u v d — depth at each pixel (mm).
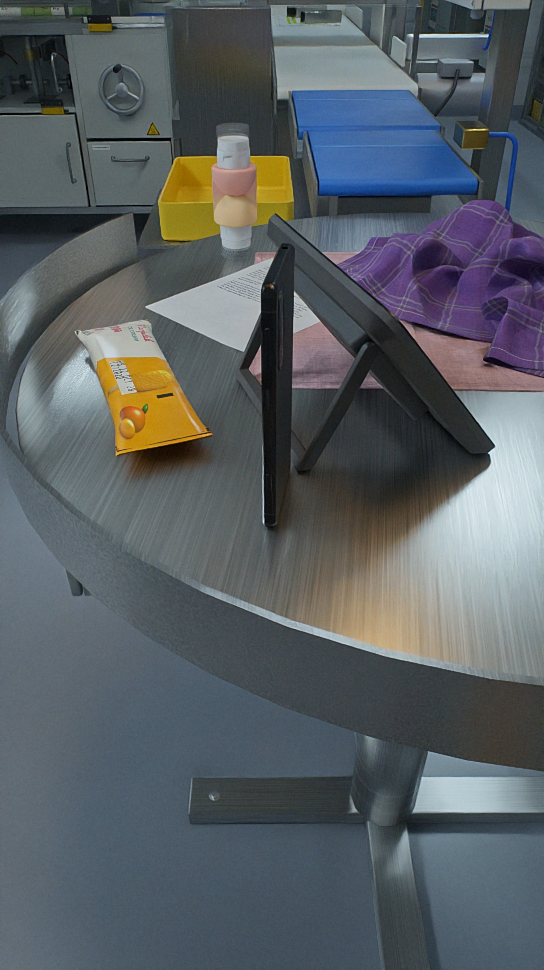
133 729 1213
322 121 1221
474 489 462
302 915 981
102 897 1001
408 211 1050
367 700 315
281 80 1563
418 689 300
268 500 416
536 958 938
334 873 1025
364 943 953
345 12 2890
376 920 964
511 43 1125
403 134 1145
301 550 417
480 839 1062
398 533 428
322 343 627
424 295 684
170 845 1058
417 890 1006
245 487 465
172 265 781
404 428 519
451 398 440
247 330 647
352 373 439
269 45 1585
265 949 948
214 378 580
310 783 1102
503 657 354
